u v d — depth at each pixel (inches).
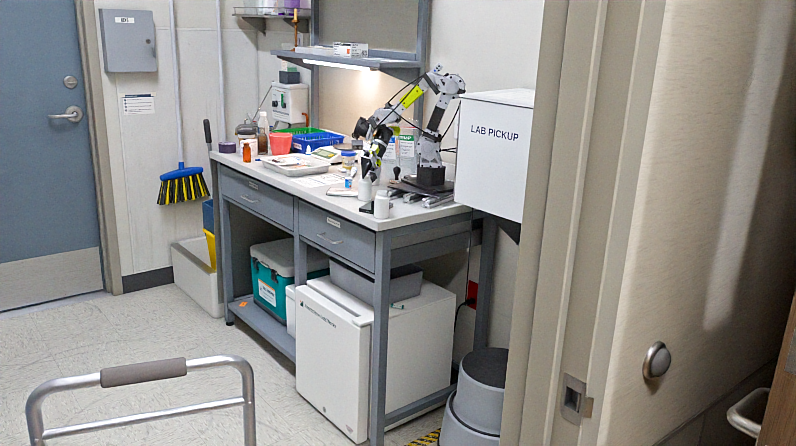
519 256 36.55
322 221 90.70
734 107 38.00
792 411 28.90
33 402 43.76
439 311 94.96
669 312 39.62
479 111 77.88
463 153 81.24
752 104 39.51
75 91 125.64
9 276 126.61
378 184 96.06
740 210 42.63
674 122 33.84
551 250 33.89
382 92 111.13
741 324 48.47
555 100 32.86
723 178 39.60
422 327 93.45
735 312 46.99
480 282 96.38
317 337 95.02
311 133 119.41
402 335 91.14
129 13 122.41
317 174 101.24
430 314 93.84
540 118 33.79
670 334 40.57
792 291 54.44
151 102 132.02
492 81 90.93
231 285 123.76
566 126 31.87
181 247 139.47
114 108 127.83
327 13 120.33
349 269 93.73
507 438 39.80
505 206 77.07
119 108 128.30
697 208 38.33
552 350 34.97
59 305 131.57
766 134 42.12
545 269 34.42
